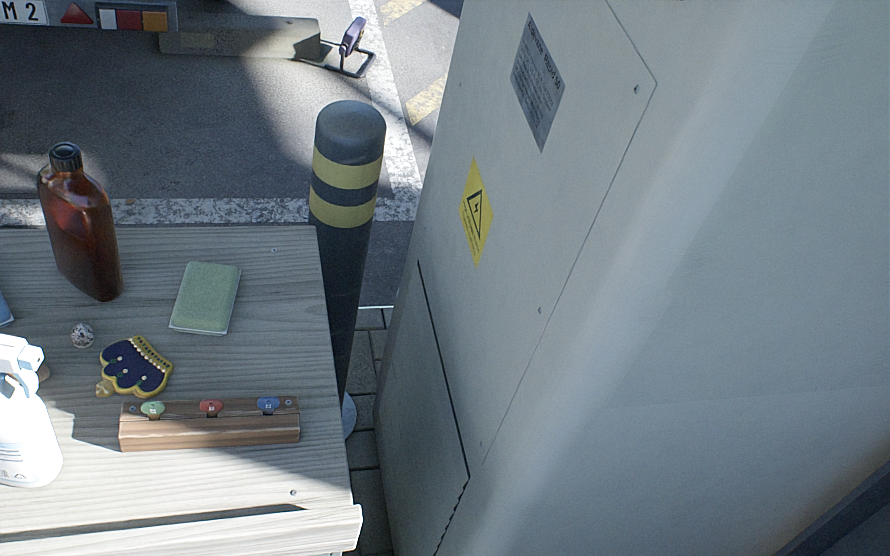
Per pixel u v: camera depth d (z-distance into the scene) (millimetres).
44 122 2402
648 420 836
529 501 949
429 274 1272
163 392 920
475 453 1063
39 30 2694
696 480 992
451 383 1166
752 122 535
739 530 1176
